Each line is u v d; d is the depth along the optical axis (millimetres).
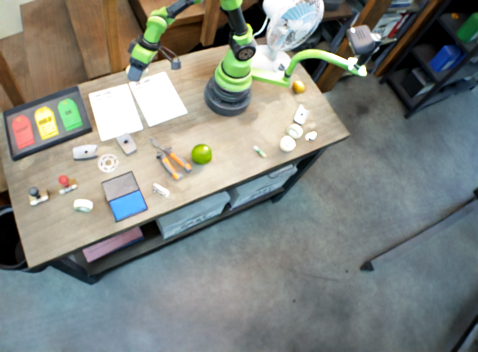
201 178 1096
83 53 1260
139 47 832
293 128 1203
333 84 2497
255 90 1304
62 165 1003
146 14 1154
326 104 1360
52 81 1400
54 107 1076
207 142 1157
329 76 2331
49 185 967
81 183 995
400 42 2431
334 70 2277
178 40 1302
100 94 1138
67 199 964
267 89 1320
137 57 845
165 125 1149
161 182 1059
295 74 1392
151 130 1128
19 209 911
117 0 1431
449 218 2134
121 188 1017
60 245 903
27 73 1611
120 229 967
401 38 2523
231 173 1128
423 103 2468
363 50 887
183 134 1149
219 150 1155
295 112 1302
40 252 878
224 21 1330
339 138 1299
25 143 995
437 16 2029
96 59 1260
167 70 1252
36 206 930
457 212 2175
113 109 1125
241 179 1127
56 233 914
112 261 1504
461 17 2156
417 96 2654
